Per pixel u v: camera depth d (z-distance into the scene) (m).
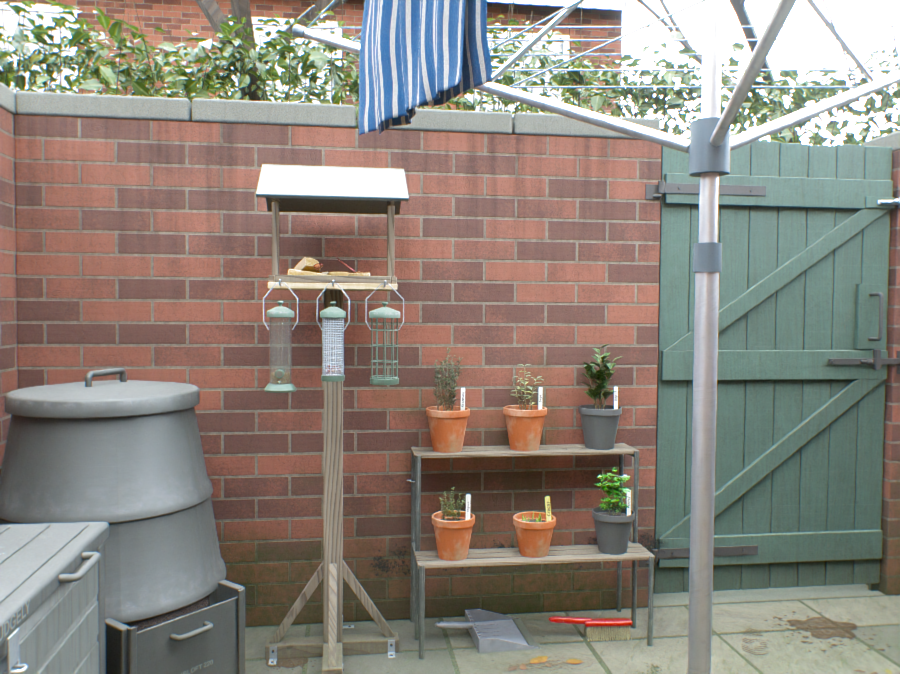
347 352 2.732
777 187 2.941
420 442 2.780
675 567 2.964
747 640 2.642
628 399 2.884
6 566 1.544
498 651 2.538
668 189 2.876
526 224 2.804
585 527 2.880
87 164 2.586
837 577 3.062
